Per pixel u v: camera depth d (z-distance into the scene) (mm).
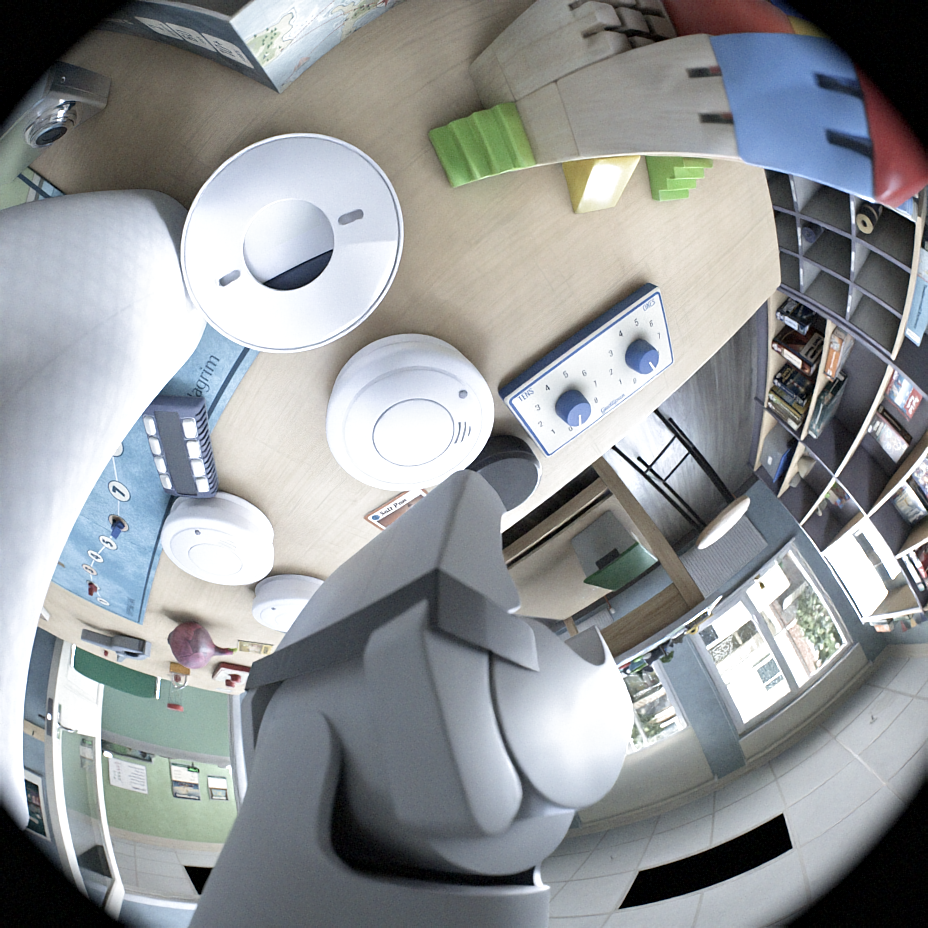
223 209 84
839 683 990
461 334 196
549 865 1371
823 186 338
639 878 687
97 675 482
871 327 433
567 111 66
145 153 59
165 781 1753
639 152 57
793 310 932
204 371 157
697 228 166
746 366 1427
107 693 1369
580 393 226
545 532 1504
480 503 87
